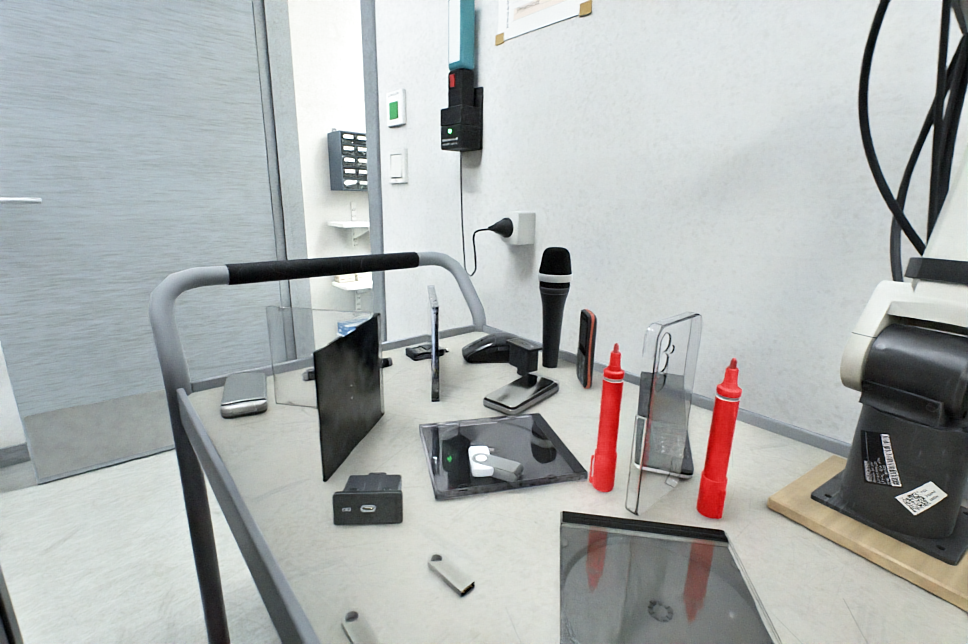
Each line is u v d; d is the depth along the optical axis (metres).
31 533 1.457
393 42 1.139
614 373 0.383
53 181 1.543
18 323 1.563
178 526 1.500
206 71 1.736
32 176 1.510
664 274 0.691
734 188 0.600
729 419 0.357
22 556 1.365
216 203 1.847
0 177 1.466
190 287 0.646
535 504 0.393
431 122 1.071
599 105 0.731
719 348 0.646
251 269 0.690
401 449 0.475
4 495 1.636
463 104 0.913
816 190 0.534
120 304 1.725
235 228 1.908
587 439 0.502
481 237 0.998
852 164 0.506
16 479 1.727
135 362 1.792
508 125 0.887
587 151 0.761
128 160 1.651
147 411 1.851
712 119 0.607
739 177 0.593
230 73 1.784
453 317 1.123
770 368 0.600
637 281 0.728
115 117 1.605
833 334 0.542
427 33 1.032
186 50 1.686
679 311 0.682
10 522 1.503
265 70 1.894
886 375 0.344
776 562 0.335
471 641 0.271
